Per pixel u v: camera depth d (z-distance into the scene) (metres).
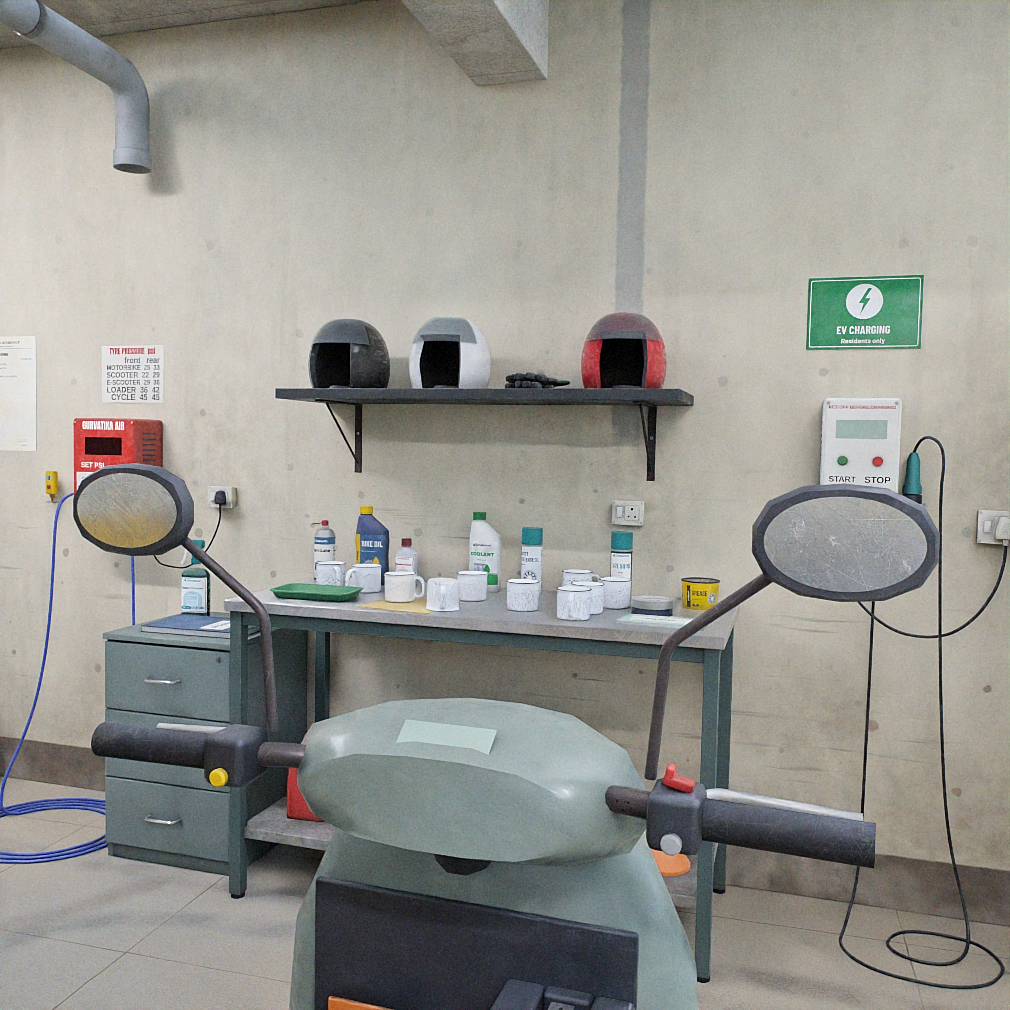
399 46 3.009
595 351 2.582
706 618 0.743
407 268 3.036
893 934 2.541
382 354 2.875
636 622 2.375
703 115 2.746
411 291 3.035
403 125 3.017
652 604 2.487
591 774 0.784
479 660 3.025
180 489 0.869
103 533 0.893
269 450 3.212
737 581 2.779
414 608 2.550
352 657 3.156
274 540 3.222
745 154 2.717
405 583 2.625
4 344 3.513
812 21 2.649
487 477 2.989
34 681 3.547
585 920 0.856
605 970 0.844
